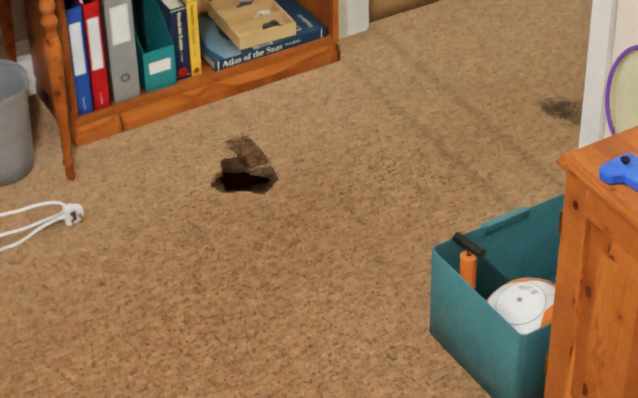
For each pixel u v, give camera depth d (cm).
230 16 408.1
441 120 391.0
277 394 307.0
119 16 368.0
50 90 383.9
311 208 359.2
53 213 355.4
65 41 360.5
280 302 330.9
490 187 367.4
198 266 340.5
